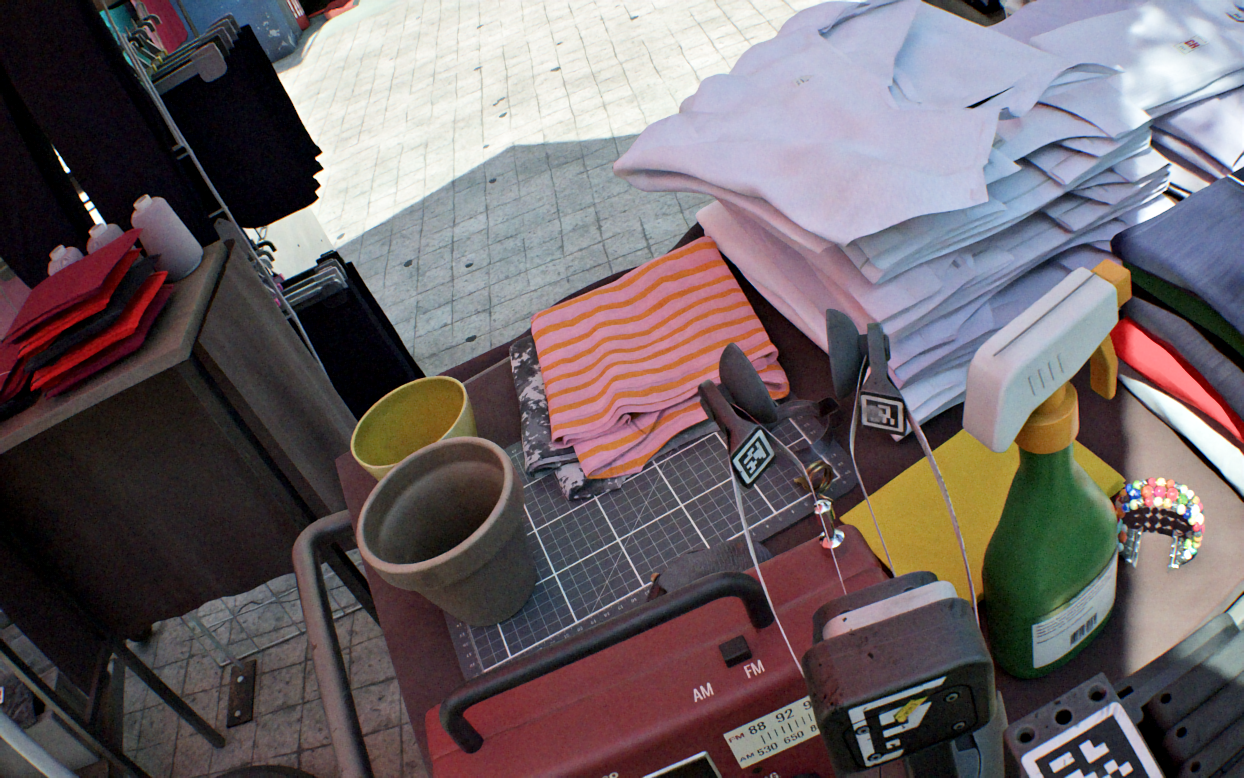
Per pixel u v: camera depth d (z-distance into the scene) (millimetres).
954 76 714
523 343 906
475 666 672
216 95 1295
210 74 1272
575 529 734
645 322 868
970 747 316
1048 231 654
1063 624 484
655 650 460
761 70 747
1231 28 722
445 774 448
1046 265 688
